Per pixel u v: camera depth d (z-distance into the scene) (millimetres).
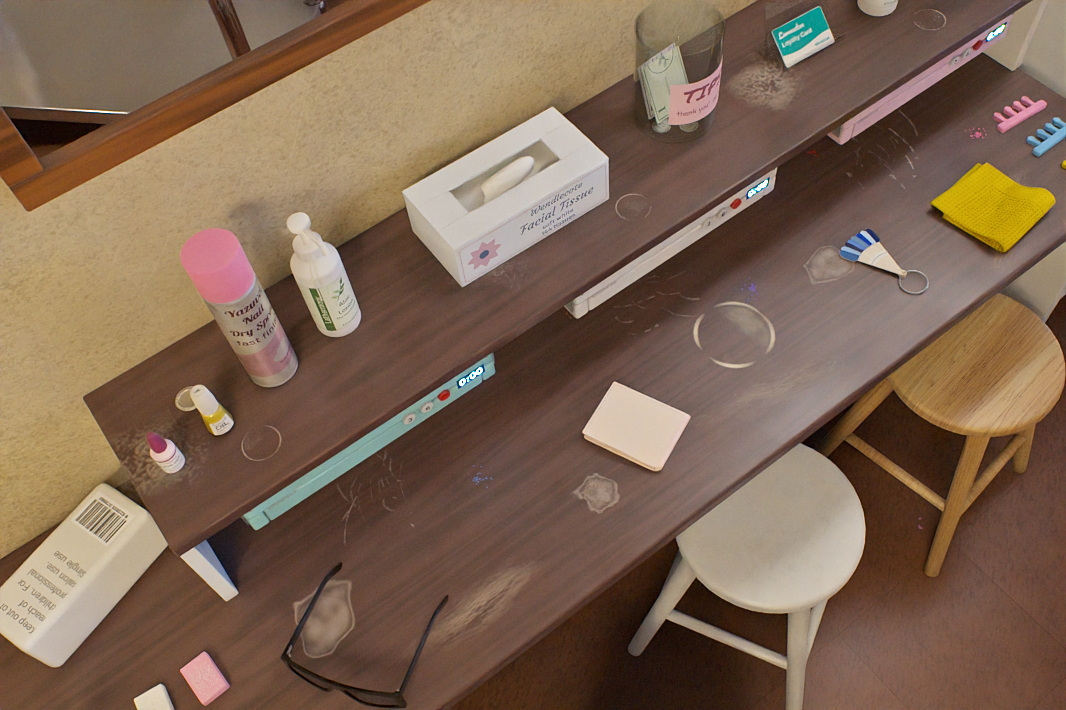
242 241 1176
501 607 1213
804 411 1325
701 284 1444
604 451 1314
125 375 1199
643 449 1298
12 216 970
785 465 1626
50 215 995
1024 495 2042
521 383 1377
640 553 1238
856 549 1542
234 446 1138
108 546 1193
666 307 1428
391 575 1244
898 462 2099
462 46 1179
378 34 1091
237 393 1175
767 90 1376
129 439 1152
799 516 1580
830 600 1955
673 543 2039
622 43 1355
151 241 1094
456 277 1230
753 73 1395
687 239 1328
